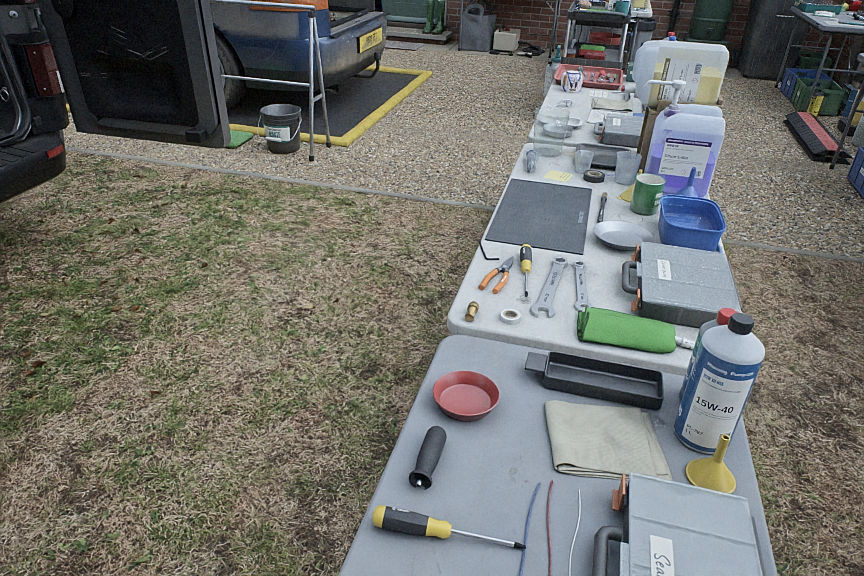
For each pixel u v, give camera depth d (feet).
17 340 7.858
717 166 14.046
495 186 12.665
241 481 6.093
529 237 5.344
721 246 5.271
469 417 3.288
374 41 16.994
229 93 15.483
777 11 20.240
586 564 2.640
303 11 14.306
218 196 11.808
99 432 6.592
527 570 2.608
